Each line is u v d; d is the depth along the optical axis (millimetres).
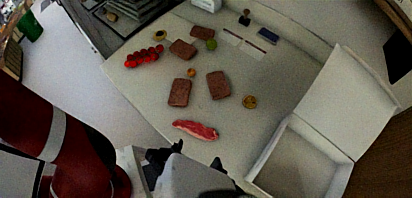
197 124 444
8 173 77
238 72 535
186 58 548
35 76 1645
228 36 615
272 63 555
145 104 481
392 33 230
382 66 334
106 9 914
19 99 102
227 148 421
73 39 1961
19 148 97
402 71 171
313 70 545
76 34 2016
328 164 377
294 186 359
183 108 476
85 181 207
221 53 573
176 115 466
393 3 112
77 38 1961
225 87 491
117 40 758
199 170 173
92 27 476
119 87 510
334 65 307
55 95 1478
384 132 390
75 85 1544
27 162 131
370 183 321
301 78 526
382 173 283
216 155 413
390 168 250
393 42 225
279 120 456
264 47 591
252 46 591
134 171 534
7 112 77
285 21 555
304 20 508
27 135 108
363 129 282
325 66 320
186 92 484
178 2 904
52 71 1669
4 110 72
